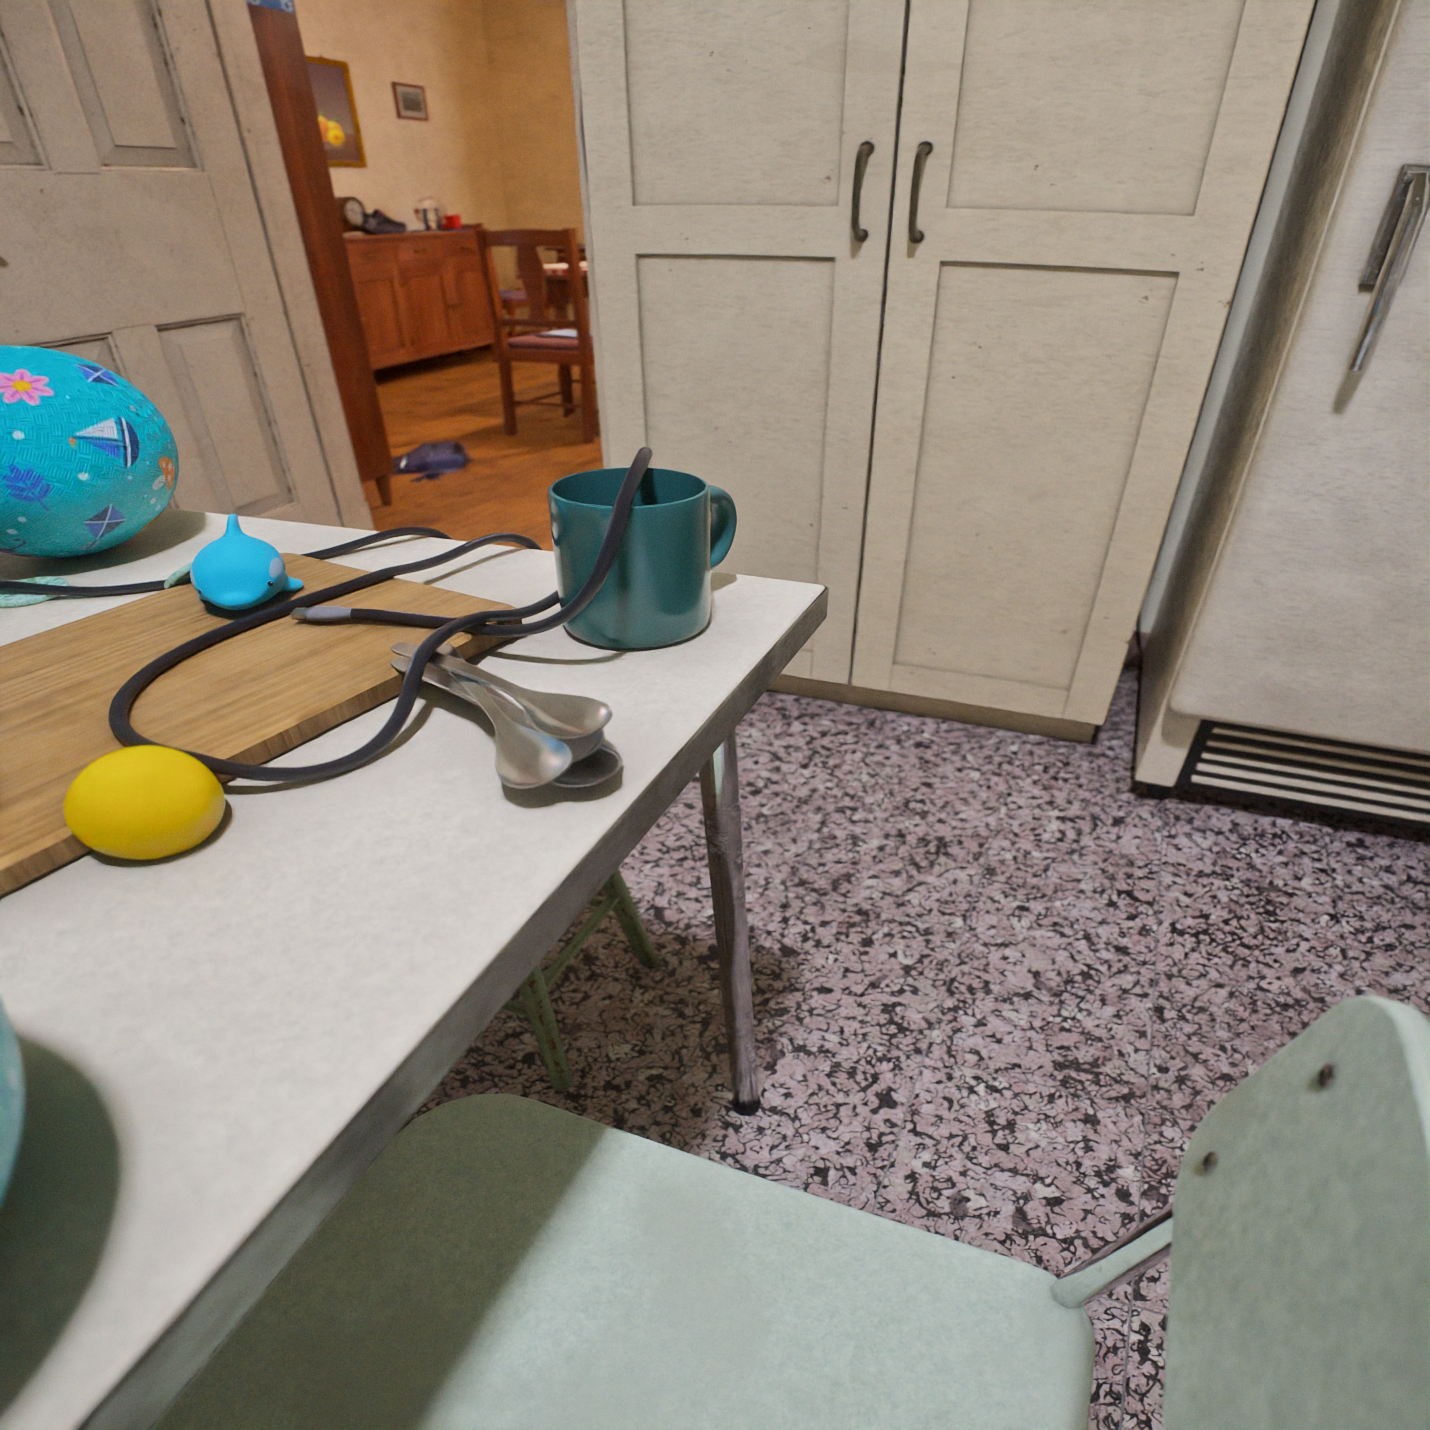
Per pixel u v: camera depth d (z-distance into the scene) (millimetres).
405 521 2846
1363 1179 234
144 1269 211
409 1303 453
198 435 2006
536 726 398
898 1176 937
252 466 2161
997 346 1283
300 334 2219
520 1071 1054
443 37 5063
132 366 1799
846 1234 490
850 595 1618
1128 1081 1040
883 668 1691
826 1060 1072
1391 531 1067
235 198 1902
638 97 1219
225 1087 259
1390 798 1361
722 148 1229
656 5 1139
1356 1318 210
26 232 1536
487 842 365
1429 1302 190
